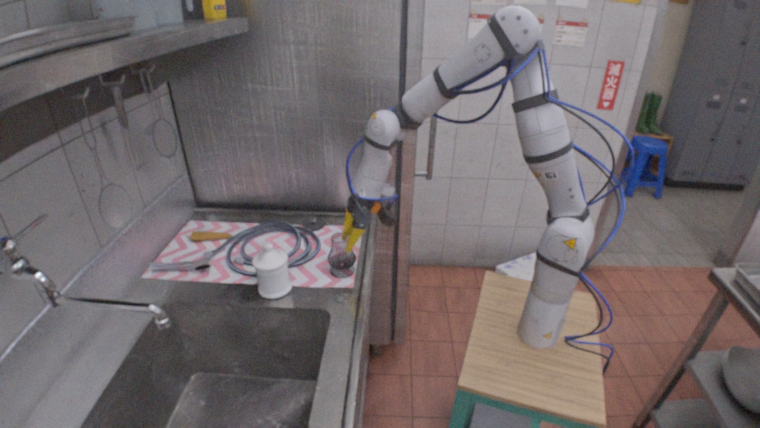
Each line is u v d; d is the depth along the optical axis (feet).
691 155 10.491
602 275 7.505
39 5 2.052
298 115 3.765
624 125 6.096
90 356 2.490
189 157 4.039
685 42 10.107
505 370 2.743
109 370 2.405
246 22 3.156
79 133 2.568
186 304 3.024
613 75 5.688
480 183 6.757
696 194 10.819
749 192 6.873
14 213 2.049
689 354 3.807
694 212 9.839
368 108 3.704
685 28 9.973
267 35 3.388
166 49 2.041
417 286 7.176
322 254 3.597
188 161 4.064
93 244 2.764
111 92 2.591
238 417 3.116
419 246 7.508
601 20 5.302
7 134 1.961
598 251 2.465
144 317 2.846
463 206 7.008
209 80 3.611
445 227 7.257
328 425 2.166
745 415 3.171
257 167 4.072
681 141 10.492
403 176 4.072
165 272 3.322
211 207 4.353
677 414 4.248
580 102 5.949
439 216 7.138
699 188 11.151
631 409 4.937
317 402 2.293
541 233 7.244
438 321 6.419
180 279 3.247
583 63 5.638
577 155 6.411
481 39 2.193
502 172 6.632
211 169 4.104
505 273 6.815
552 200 2.603
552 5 5.248
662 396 4.197
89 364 2.431
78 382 2.298
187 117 3.809
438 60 5.731
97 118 2.742
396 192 4.210
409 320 6.430
